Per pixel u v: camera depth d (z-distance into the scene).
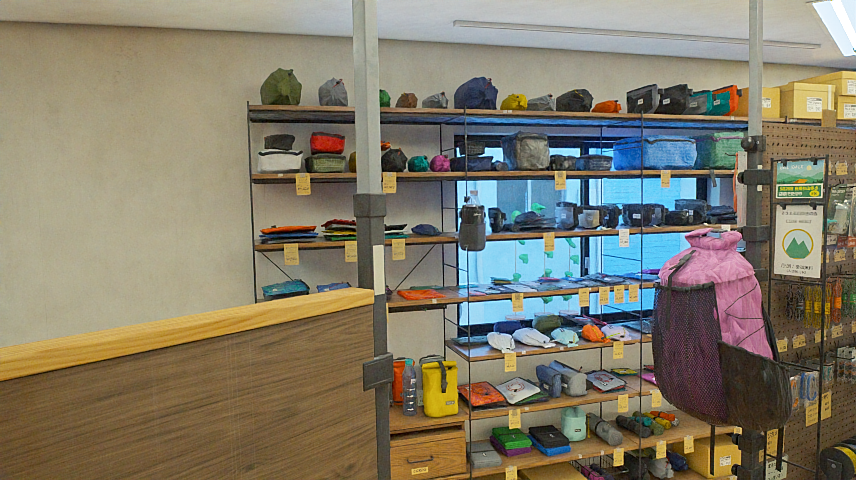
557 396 2.842
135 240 2.538
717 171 2.944
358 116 0.825
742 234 1.663
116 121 2.488
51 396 0.520
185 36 2.545
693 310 1.517
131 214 2.527
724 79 3.373
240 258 2.668
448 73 2.896
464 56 2.915
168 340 0.598
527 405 2.750
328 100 2.464
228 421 0.656
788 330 1.752
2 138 2.370
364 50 0.809
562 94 2.974
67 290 2.473
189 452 0.622
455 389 2.648
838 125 3.190
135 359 0.577
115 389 0.563
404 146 2.855
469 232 2.452
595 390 2.935
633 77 3.198
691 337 1.561
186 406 0.618
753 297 1.518
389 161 2.549
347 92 2.761
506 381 3.088
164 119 2.542
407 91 2.843
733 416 1.501
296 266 2.742
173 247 2.584
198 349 0.627
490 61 2.955
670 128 3.200
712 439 1.837
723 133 2.977
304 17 2.432
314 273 2.768
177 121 2.557
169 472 0.606
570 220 2.802
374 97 0.823
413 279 2.909
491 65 2.958
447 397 2.629
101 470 0.554
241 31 2.610
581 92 2.835
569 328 3.037
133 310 2.552
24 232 2.413
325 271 2.782
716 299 1.494
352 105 2.771
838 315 1.891
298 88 2.416
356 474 0.808
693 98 2.984
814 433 1.857
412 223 2.890
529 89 3.025
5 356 0.493
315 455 0.752
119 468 0.567
